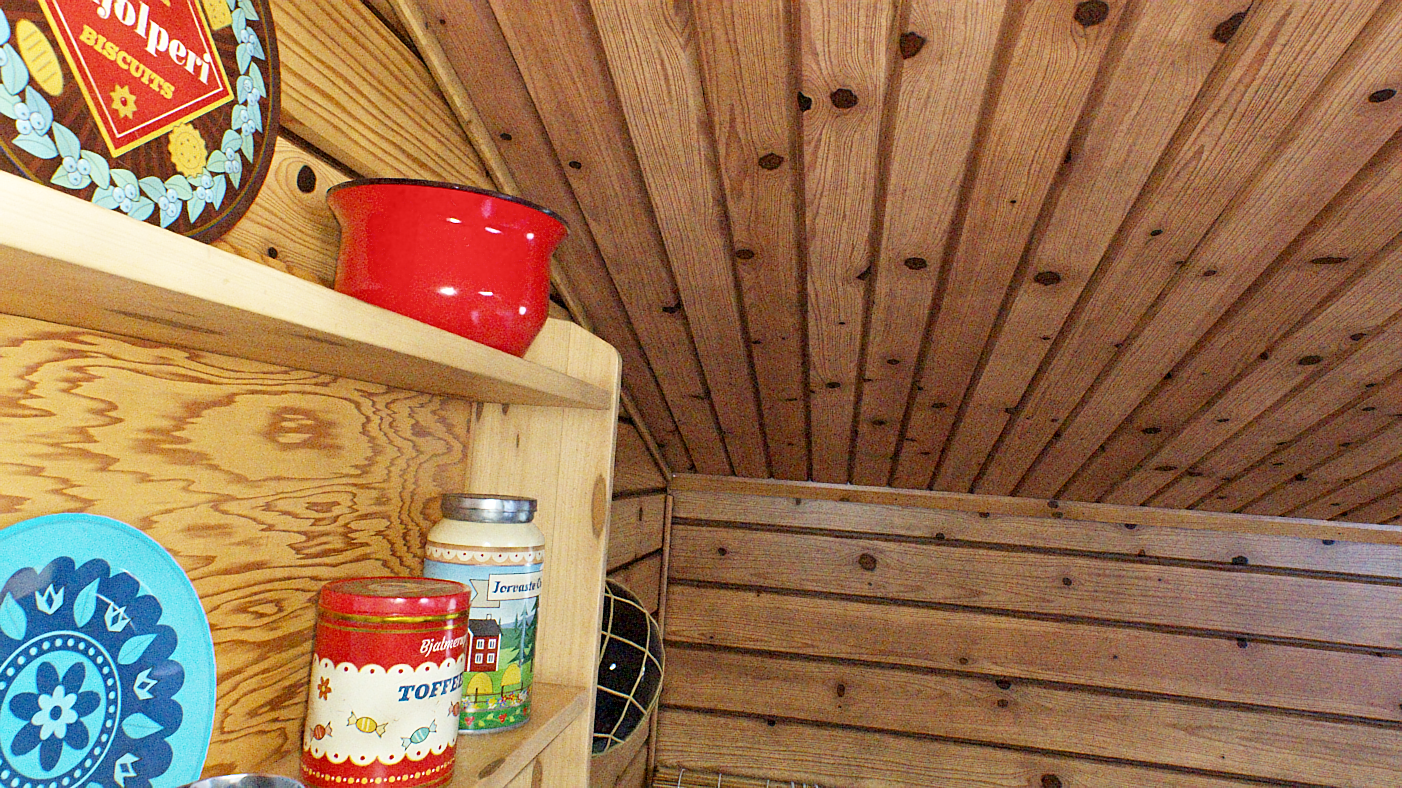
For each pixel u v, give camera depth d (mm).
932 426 1600
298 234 639
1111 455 1639
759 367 1434
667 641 2068
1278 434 1460
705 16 748
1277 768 1842
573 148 939
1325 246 963
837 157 905
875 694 1970
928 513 1992
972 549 1970
